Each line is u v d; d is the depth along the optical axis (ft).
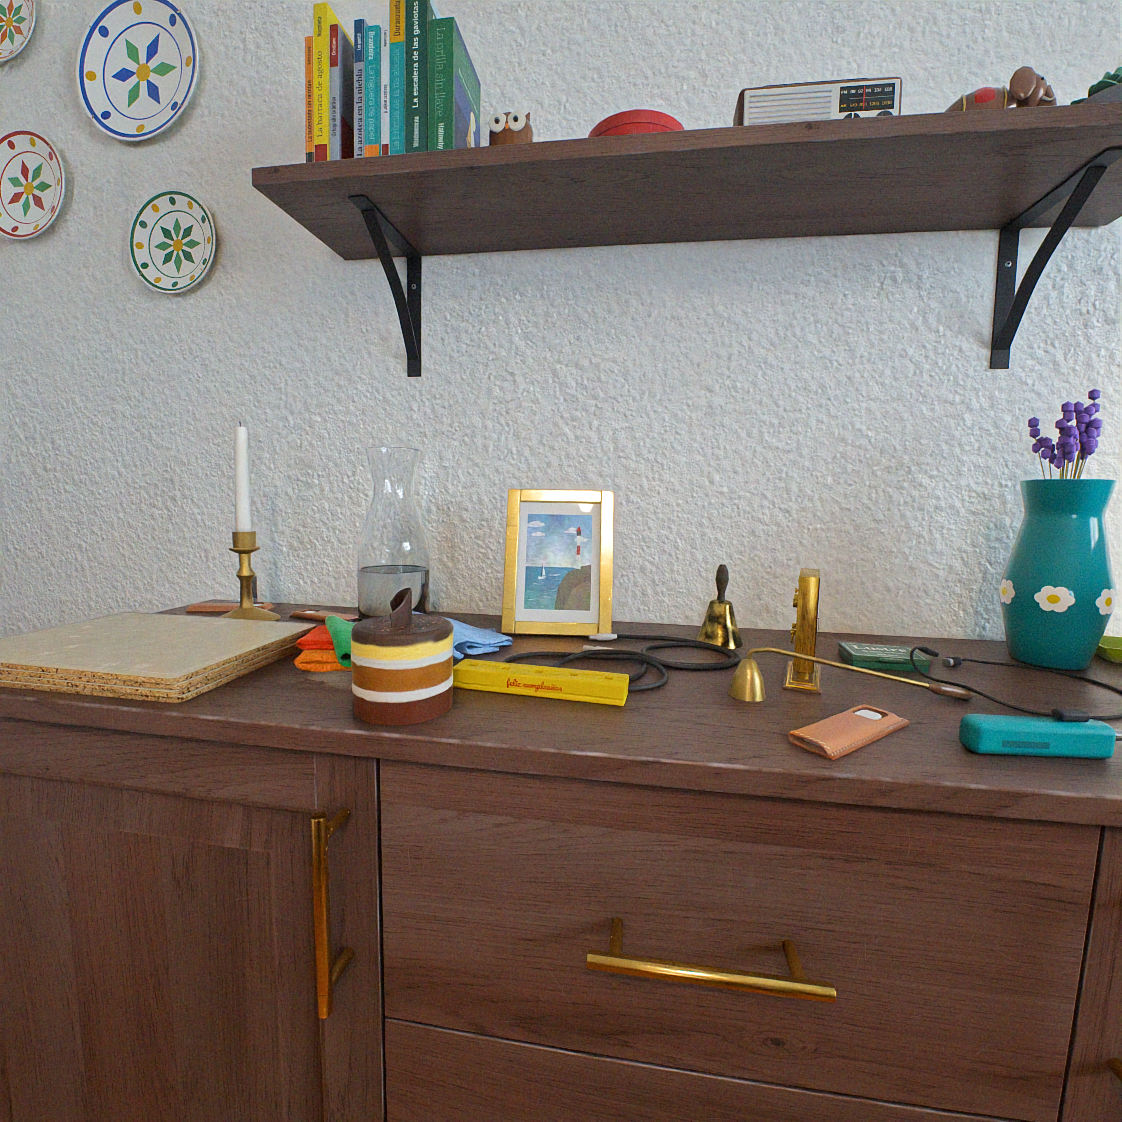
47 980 1.721
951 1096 1.294
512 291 2.776
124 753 1.584
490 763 1.361
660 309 2.671
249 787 1.526
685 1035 1.387
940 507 2.553
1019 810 1.176
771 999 1.343
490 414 2.851
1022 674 1.987
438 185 2.176
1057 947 1.225
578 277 2.719
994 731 1.315
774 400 2.627
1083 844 1.197
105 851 1.634
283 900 1.555
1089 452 2.069
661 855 1.354
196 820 1.585
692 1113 1.404
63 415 3.265
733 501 2.699
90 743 1.601
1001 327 2.436
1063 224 2.081
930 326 2.491
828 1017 1.324
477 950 1.459
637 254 2.665
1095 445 2.103
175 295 3.076
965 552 2.553
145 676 1.564
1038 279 2.254
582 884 1.394
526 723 1.482
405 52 2.167
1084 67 2.301
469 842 1.433
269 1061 1.609
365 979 1.523
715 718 1.540
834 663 1.711
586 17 2.602
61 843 1.658
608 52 2.601
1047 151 1.861
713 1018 1.371
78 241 3.144
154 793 1.611
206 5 2.895
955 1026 1.277
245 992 1.599
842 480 2.611
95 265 3.140
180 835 1.588
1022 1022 1.252
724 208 2.306
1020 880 1.225
